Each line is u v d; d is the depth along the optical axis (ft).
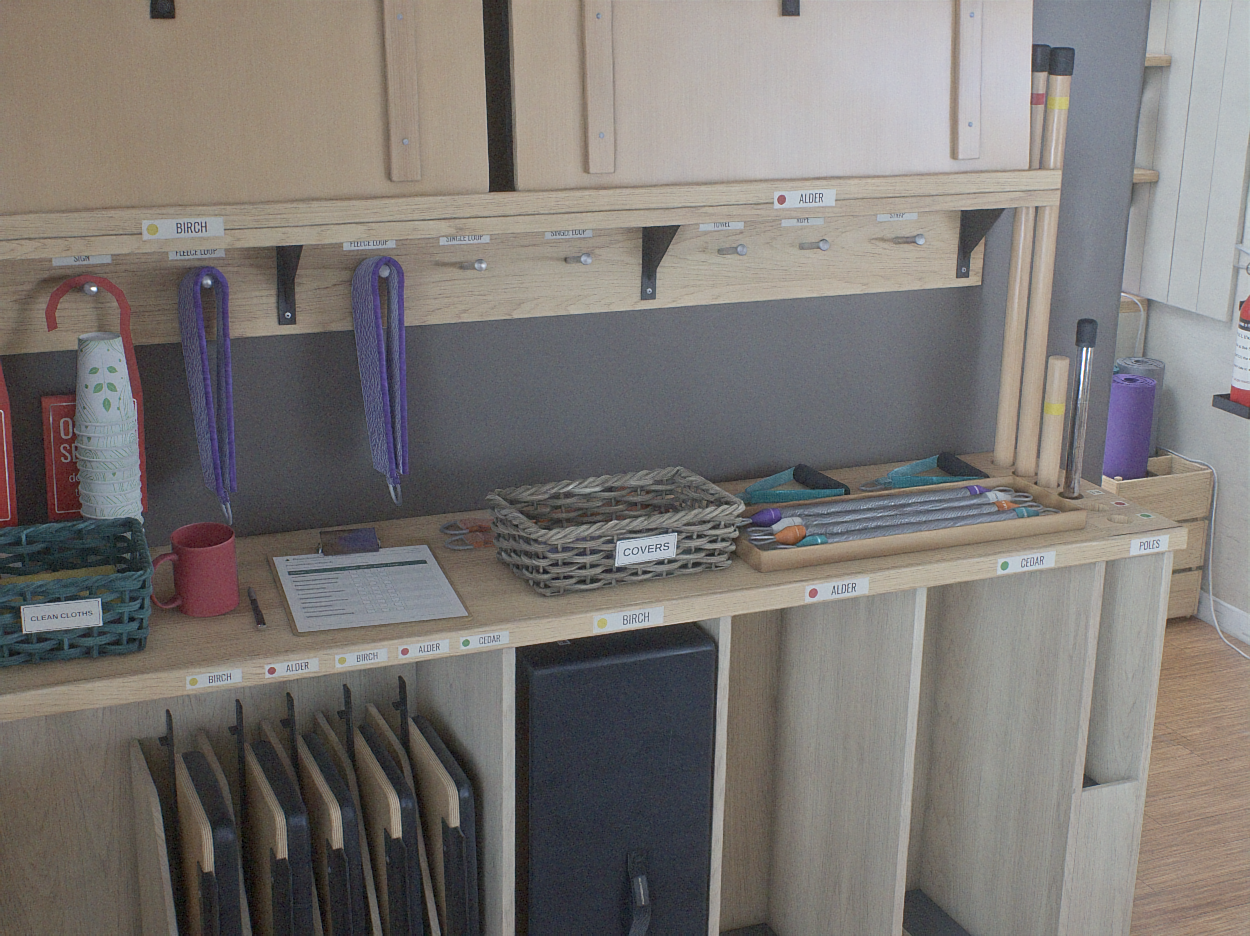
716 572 8.155
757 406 9.412
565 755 7.798
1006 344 9.655
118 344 7.572
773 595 8.005
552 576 7.797
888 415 9.757
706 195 8.255
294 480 8.514
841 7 8.542
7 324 7.740
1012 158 9.068
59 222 7.157
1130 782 9.336
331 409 8.488
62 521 8.131
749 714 9.850
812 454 9.633
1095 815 9.301
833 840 9.448
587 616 7.655
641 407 9.141
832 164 8.670
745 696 9.805
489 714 7.903
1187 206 15.307
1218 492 15.398
